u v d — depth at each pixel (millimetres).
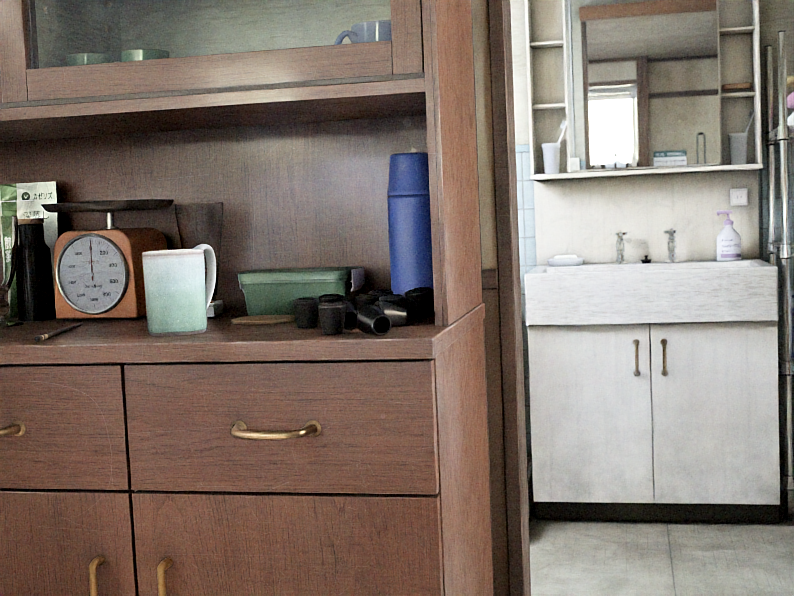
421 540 1363
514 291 1802
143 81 1530
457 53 1605
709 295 3398
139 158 1904
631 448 3511
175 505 1431
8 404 1471
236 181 1869
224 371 1400
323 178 1836
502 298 1802
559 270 3839
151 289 1481
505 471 1826
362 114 1730
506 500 1830
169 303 1474
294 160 1844
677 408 3470
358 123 1816
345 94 1466
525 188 3977
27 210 1892
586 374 3522
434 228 1455
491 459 1833
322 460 1382
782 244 3448
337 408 1372
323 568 1394
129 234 1749
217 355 1389
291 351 1367
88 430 1448
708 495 3472
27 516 1479
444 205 1455
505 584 1846
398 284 1671
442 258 1456
